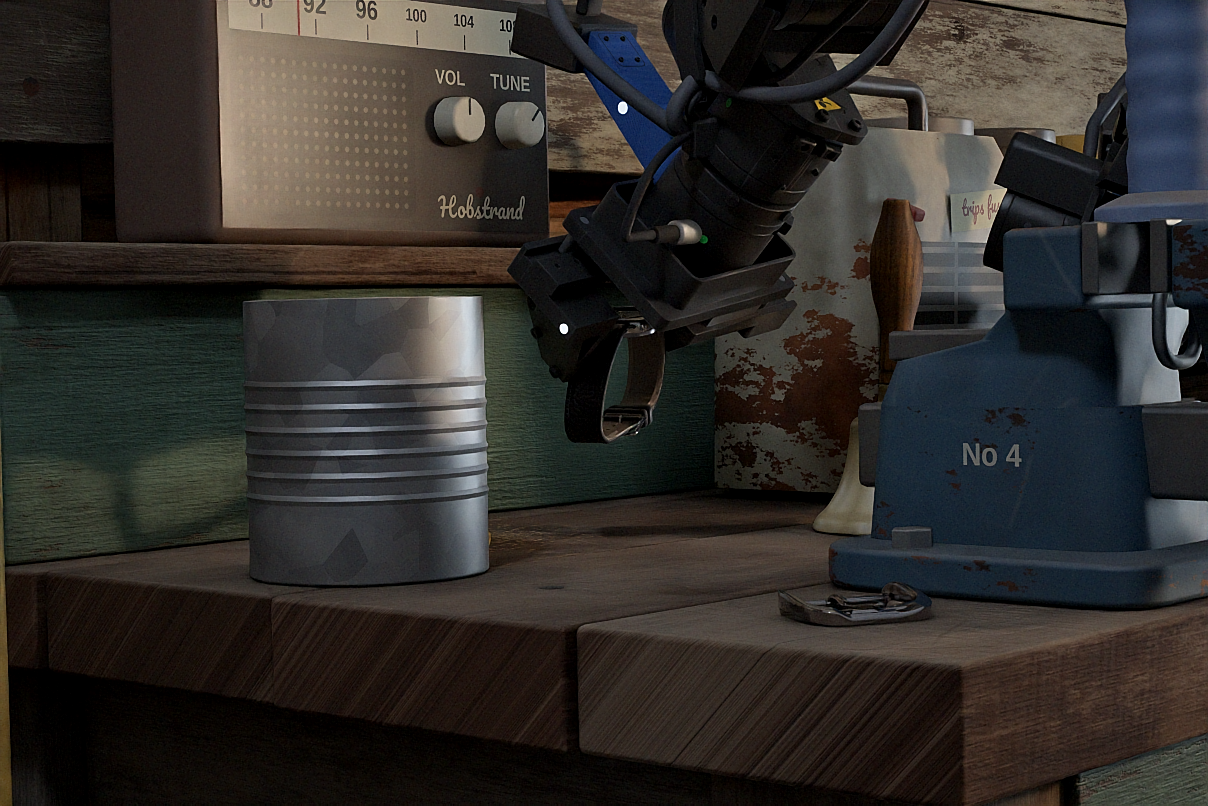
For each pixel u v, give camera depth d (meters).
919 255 1.081
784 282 1.055
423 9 1.220
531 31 1.046
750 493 1.305
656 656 0.749
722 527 1.122
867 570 0.843
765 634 0.740
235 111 1.126
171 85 1.131
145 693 1.033
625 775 0.835
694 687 0.738
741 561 0.963
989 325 1.330
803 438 1.262
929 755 0.677
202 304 1.087
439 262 1.186
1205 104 0.817
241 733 0.987
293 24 1.153
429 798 0.907
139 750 1.038
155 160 1.142
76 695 1.065
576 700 0.779
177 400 1.076
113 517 1.049
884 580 0.838
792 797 0.751
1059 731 0.711
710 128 0.970
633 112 1.023
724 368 1.299
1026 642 0.709
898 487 0.872
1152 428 0.821
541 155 1.289
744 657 0.724
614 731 0.763
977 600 0.816
